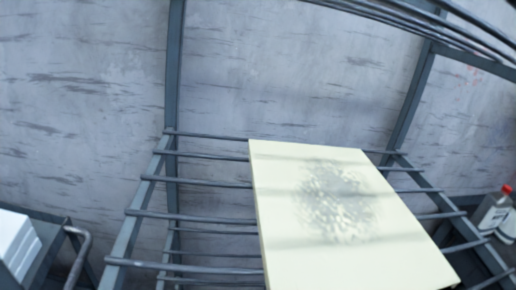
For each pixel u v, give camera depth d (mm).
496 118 614
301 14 436
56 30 382
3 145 467
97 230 625
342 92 518
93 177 542
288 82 495
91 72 433
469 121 602
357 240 259
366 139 581
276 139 551
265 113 520
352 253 241
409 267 228
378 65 498
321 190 334
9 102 424
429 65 472
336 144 576
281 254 230
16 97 423
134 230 251
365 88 519
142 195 296
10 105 428
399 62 499
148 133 508
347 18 447
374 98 533
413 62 502
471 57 353
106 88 452
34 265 382
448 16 458
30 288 314
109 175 545
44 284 583
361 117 551
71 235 502
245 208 635
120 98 466
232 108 506
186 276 758
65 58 410
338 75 499
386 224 288
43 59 401
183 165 555
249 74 478
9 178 512
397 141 553
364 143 586
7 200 545
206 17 420
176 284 667
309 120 539
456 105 570
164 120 464
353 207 310
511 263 509
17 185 526
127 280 752
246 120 522
